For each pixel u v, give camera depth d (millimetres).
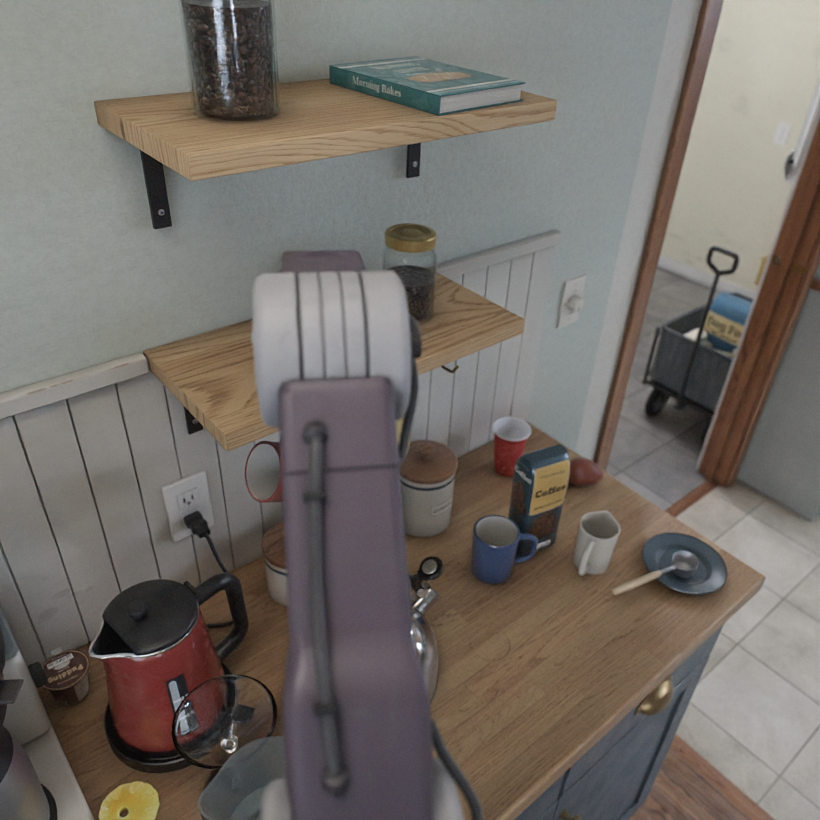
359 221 1104
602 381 1858
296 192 1009
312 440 368
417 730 348
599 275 1615
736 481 3007
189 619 918
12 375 871
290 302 383
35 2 715
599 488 1511
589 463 1487
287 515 366
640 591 1285
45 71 747
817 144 2263
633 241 1640
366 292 393
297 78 931
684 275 4706
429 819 350
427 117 808
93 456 984
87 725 1024
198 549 1193
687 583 1299
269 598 1227
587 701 1099
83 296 882
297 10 889
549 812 1196
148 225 894
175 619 913
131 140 739
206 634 962
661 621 1232
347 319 383
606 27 1258
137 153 845
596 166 1423
